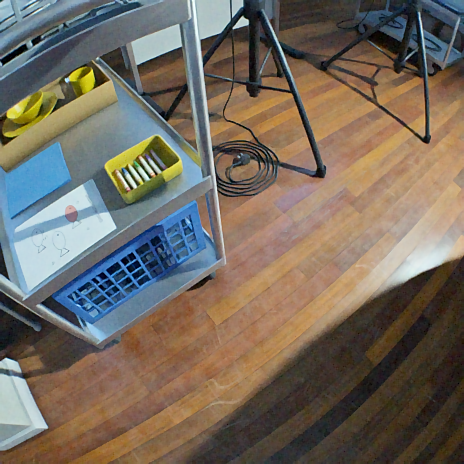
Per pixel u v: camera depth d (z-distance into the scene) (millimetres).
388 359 876
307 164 1278
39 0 249
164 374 884
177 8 304
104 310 813
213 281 1036
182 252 921
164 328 959
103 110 747
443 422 735
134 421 803
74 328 652
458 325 905
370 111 1466
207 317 976
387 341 907
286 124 1405
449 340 882
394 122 1428
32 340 922
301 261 1063
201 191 606
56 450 724
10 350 895
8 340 914
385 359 877
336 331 937
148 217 558
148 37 1314
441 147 1346
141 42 1312
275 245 1096
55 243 545
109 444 757
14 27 161
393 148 1330
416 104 1523
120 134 691
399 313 951
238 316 975
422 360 860
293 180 1237
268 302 995
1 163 632
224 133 1381
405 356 874
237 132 1382
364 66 1711
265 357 907
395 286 1001
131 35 298
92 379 867
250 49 1094
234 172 1263
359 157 1298
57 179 621
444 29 2354
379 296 986
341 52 1513
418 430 737
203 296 1011
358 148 1326
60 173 631
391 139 1361
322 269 1046
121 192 559
